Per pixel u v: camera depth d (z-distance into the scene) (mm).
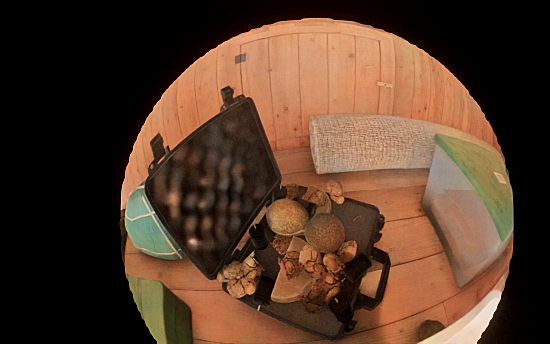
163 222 268
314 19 358
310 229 384
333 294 364
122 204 771
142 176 757
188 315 415
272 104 732
